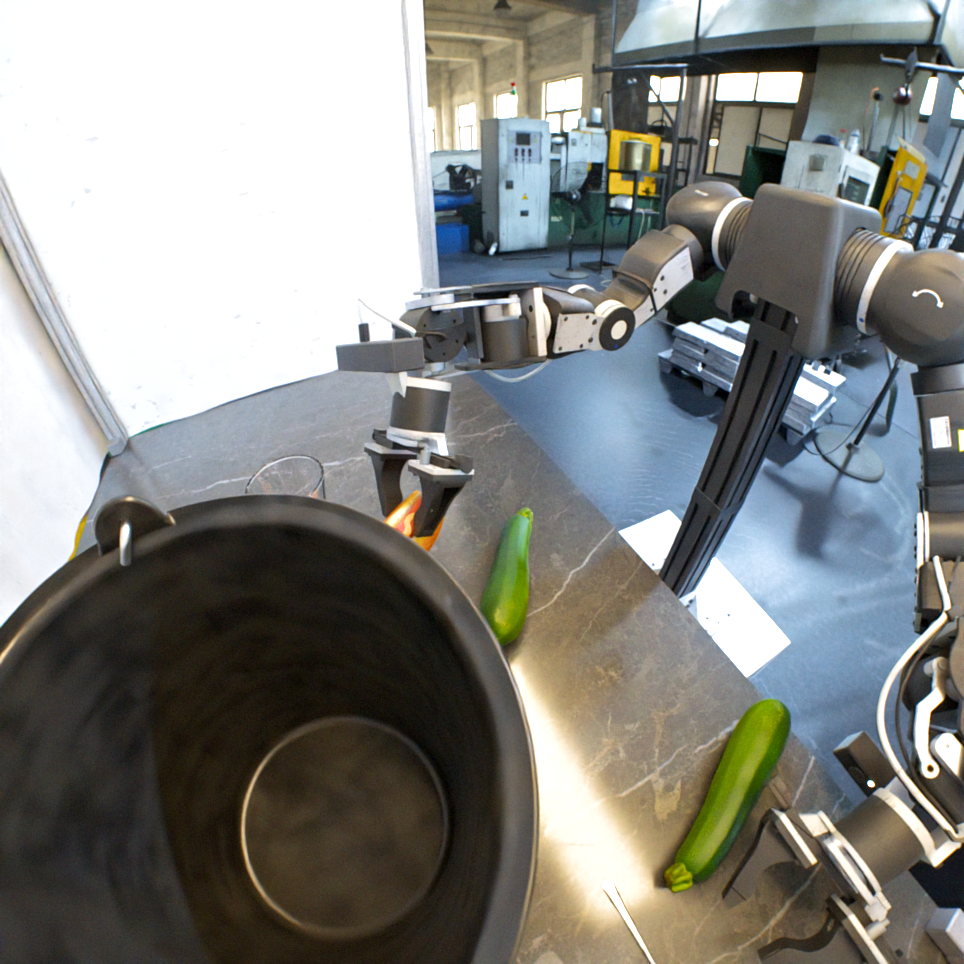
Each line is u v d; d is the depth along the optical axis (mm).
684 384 2512
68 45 339
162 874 182
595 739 358
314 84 556
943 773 179
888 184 1938
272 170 622
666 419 2205
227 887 220
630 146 3395
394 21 534
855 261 292
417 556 204
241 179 605
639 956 214
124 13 353
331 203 713
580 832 294
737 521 1631
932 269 230
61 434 558
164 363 729
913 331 257
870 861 173
